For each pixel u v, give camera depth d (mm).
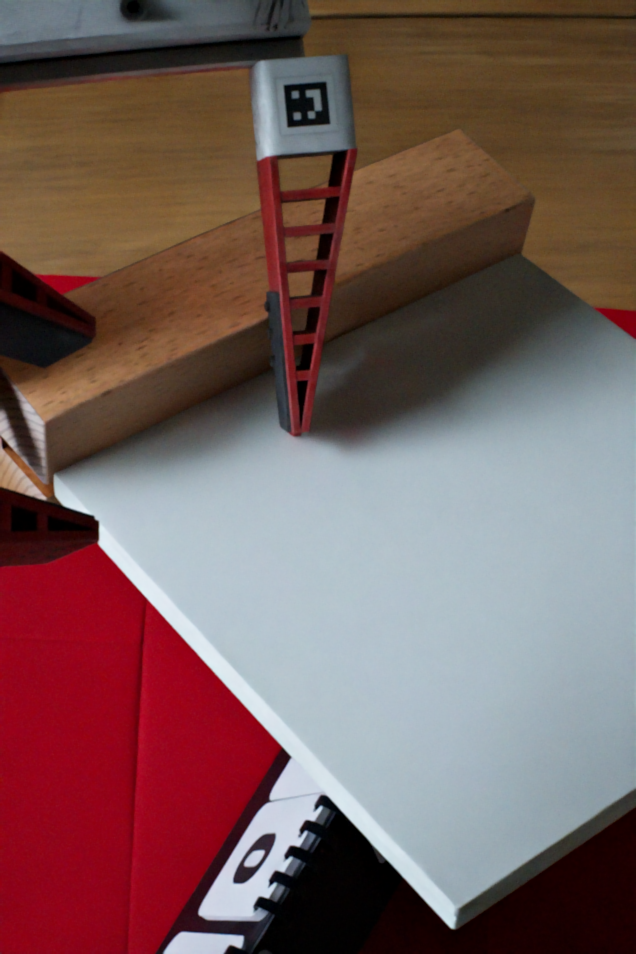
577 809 338
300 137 386
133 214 676
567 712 354
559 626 371
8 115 689
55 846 584
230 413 417
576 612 373
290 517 393
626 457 407
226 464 405
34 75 382
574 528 391
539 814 337
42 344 316
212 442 410
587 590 378
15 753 595
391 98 706
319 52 712
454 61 716
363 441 411
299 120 385
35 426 392
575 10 732
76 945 572
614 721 353
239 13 375
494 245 453
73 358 399
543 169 699
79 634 612
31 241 668
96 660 609
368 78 709
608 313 676
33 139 686
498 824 335
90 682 606
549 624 371
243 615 372
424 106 706
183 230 675
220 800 595
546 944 585
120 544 387
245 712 607
